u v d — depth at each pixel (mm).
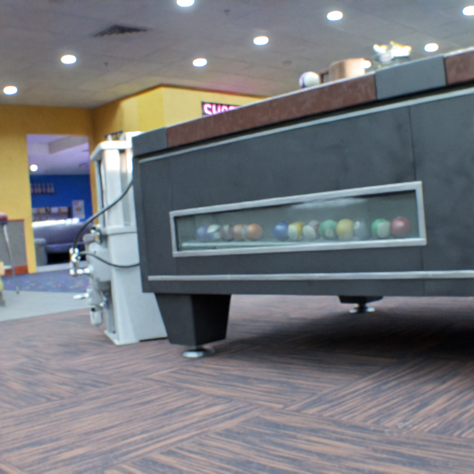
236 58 9260
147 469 1198
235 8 7072
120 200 2717
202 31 7826
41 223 23346
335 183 1719
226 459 1226
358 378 1781
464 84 1437
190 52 8729
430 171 1518
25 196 10821
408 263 1578
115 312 2730
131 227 2713
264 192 1901
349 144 1678
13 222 10640
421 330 2425
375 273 1646
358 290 1689
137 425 1499
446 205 1494
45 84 9647
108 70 9249
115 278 2693
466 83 1430
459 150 1460
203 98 11013
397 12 7568
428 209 1529
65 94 10471
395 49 2381
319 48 9042
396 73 1539
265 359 2164
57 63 8571
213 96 11183
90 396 1816
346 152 1686
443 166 1492
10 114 10668
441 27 8281
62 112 11400
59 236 14876
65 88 10056
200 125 2047
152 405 1676
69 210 24010
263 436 1350
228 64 9573
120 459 1264
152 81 10213
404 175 1569
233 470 1163
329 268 1752
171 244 2220
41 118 11093
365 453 1187
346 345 2279
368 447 1218
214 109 11165
